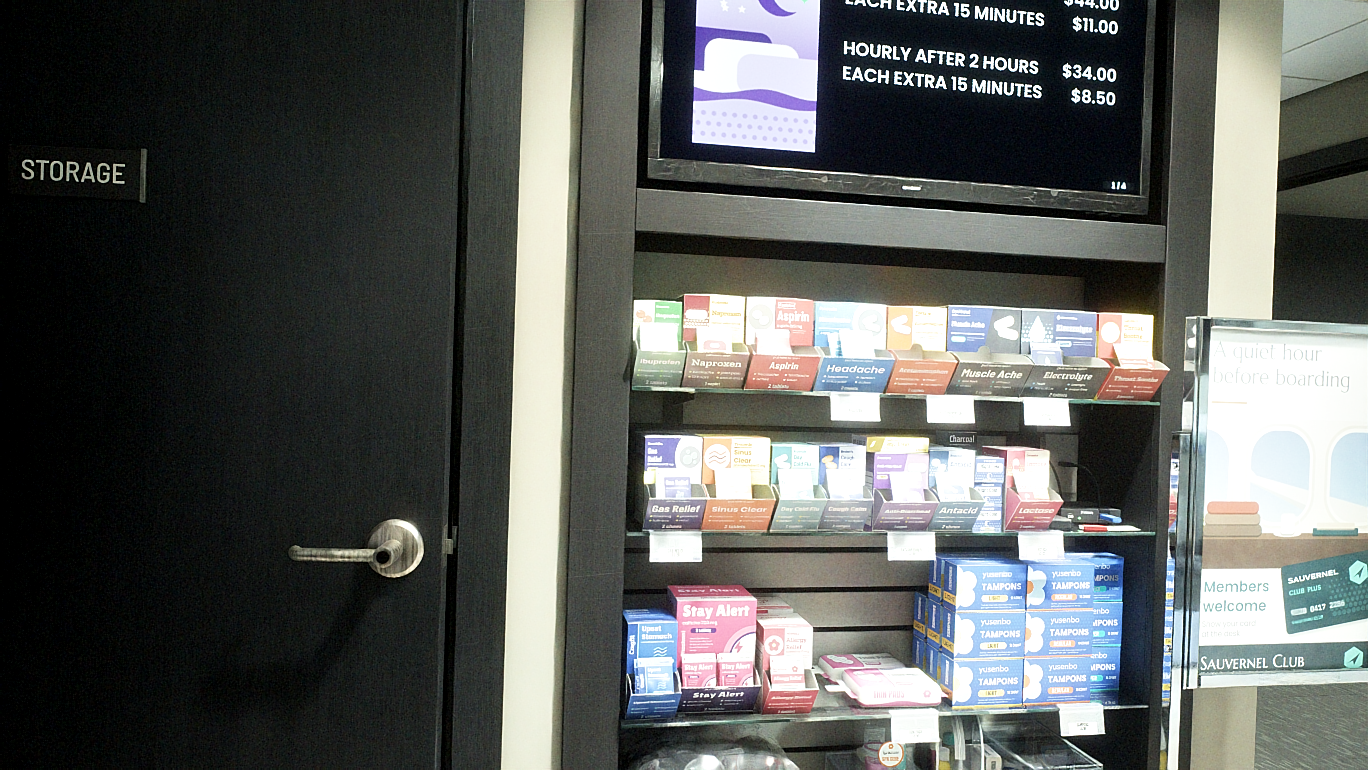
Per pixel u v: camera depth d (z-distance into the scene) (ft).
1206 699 5.488
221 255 4.230
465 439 4.599
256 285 4.244
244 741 4.266
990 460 5.211
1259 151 5.495
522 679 4.730
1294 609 4.781
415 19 4.285
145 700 4.229
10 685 4.181
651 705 4.769
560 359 4.739
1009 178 5.227
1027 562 5.312
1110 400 5.335
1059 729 6.092
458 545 4.601
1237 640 4.721
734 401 5.641
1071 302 6.058
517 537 4.713
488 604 4.633
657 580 5.569
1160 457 5.336
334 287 4.272
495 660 4.644
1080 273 6.128
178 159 4.210
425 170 4.298
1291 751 11.077
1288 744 11.296
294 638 4.278
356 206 4.275
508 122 4.613
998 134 5.210
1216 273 5.453
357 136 4.271
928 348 5.103
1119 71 5.346
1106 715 5.728
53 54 4.161
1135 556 5.508
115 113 4.185
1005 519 5.219
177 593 4.234
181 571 4.234
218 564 4.247
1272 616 4.757
